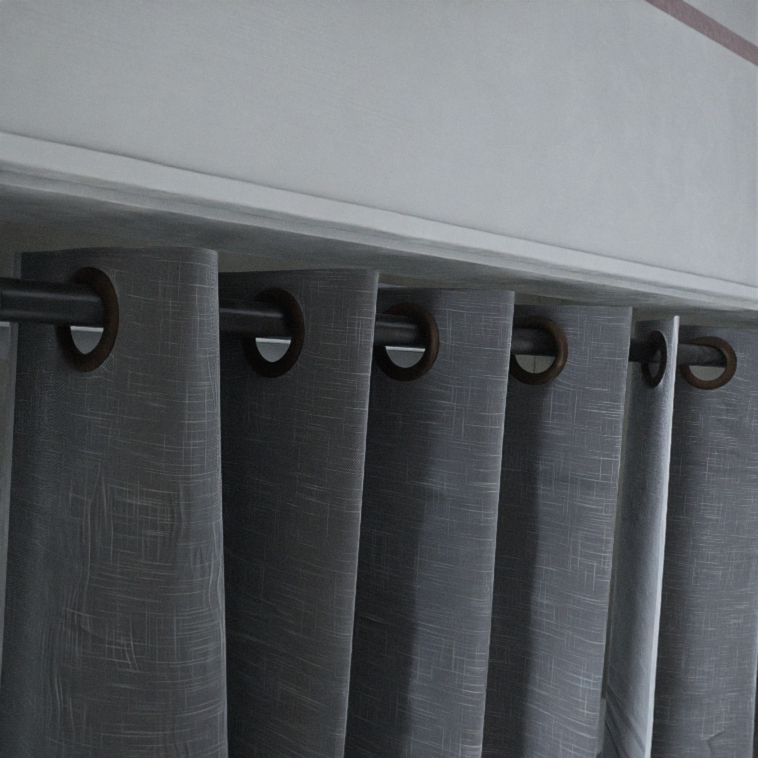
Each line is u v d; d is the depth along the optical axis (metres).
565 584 0.624
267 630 0.479
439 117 0.474
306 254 0.544
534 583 0.644
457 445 0.526
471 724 0.530
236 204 0.390
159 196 0.380
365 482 0.570
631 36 0.587
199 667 0.407
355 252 0.514
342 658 0.445
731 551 0.816
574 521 0.617
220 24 0.380
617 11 0.574
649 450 0.743
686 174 0.650
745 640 0.836
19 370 0.452
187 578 0.394
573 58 0.547
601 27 0.564
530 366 2.207
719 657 0.827
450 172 0.483
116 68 0.351
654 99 0.613
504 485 0.653
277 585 0.474
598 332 0.601
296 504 0.463
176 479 0.384
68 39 0.337
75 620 0.406
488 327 0.514
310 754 0.457
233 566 0.500
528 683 0.650
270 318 0.464
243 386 0.496
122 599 0.396
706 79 0.657
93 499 0.400
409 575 0.548
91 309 0.398
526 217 0.530
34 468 0.440
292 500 0.465
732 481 0.809
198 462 0.388
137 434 0.387
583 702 0.616
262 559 0.483
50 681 0.416
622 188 0.596
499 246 0.509
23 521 0.447
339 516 0.443
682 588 0.820
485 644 0.528
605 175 0.581
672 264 0.648
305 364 0.458
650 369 0.828
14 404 0.454
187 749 0.412
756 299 0.736
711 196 0.678
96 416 0.399
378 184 0.449
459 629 0.531
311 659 0.456
